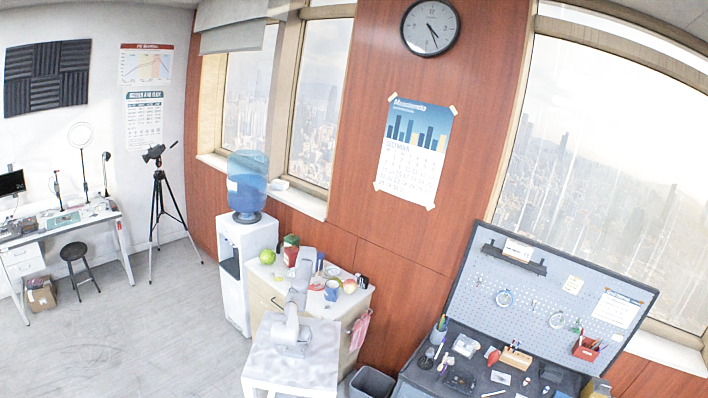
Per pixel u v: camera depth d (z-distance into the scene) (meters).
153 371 1.501
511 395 0.964
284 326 0.761
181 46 2.392
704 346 0.735
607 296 0.940
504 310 1.236
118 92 2.024
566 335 1.071
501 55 1.065
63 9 1.210
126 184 2.390
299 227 1.974
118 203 2.359
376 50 1.383
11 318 1.135
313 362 1.073
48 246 1.722
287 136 2.203
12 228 1.152
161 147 2.191
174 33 2.265
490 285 1.257
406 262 1.556
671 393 0.738
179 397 1.401
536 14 1.066
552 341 1.115
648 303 0.822
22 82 1.132
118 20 1.724
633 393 0.893
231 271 1.909
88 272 1.968
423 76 1.284
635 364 0.897
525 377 1.055
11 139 1.196
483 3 1.038
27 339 1.104
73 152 1.805
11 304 1.243
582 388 0.955
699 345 0.755
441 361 1.144
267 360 1.033
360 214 1.660
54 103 1.489
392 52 1.339
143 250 2.725
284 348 1.095
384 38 1.342
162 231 2.906
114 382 1.276
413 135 1.377
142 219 2.649
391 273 1.627
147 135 2.440
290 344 0.744
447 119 1.269
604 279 0.944
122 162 2.289
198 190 2.793
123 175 2.336
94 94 1.821
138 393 1.294
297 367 1.033
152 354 1.627
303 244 1.989
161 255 2.739
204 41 2.220
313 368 1.044
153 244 2.826
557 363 1.106
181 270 2.611
